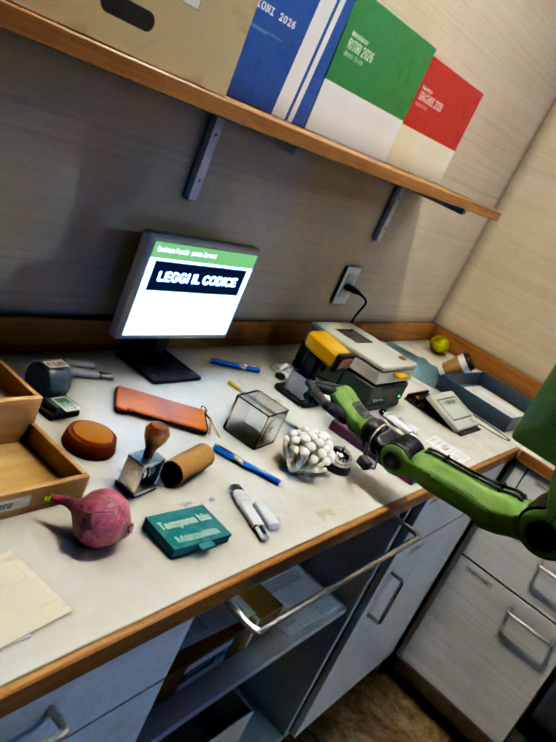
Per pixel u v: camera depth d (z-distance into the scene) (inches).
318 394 54.28
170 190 53.72
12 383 40.68
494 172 96.13
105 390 50.56
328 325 71.83
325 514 47.63
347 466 53.88
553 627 78.11
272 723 71.31
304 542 43.64
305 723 71.38
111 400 49.58
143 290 50.88
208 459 45.14
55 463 38.89
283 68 48.67
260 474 48.44
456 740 87.09
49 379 44.01
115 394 49.94
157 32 34.74
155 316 53.33
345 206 73.07
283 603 62.10
